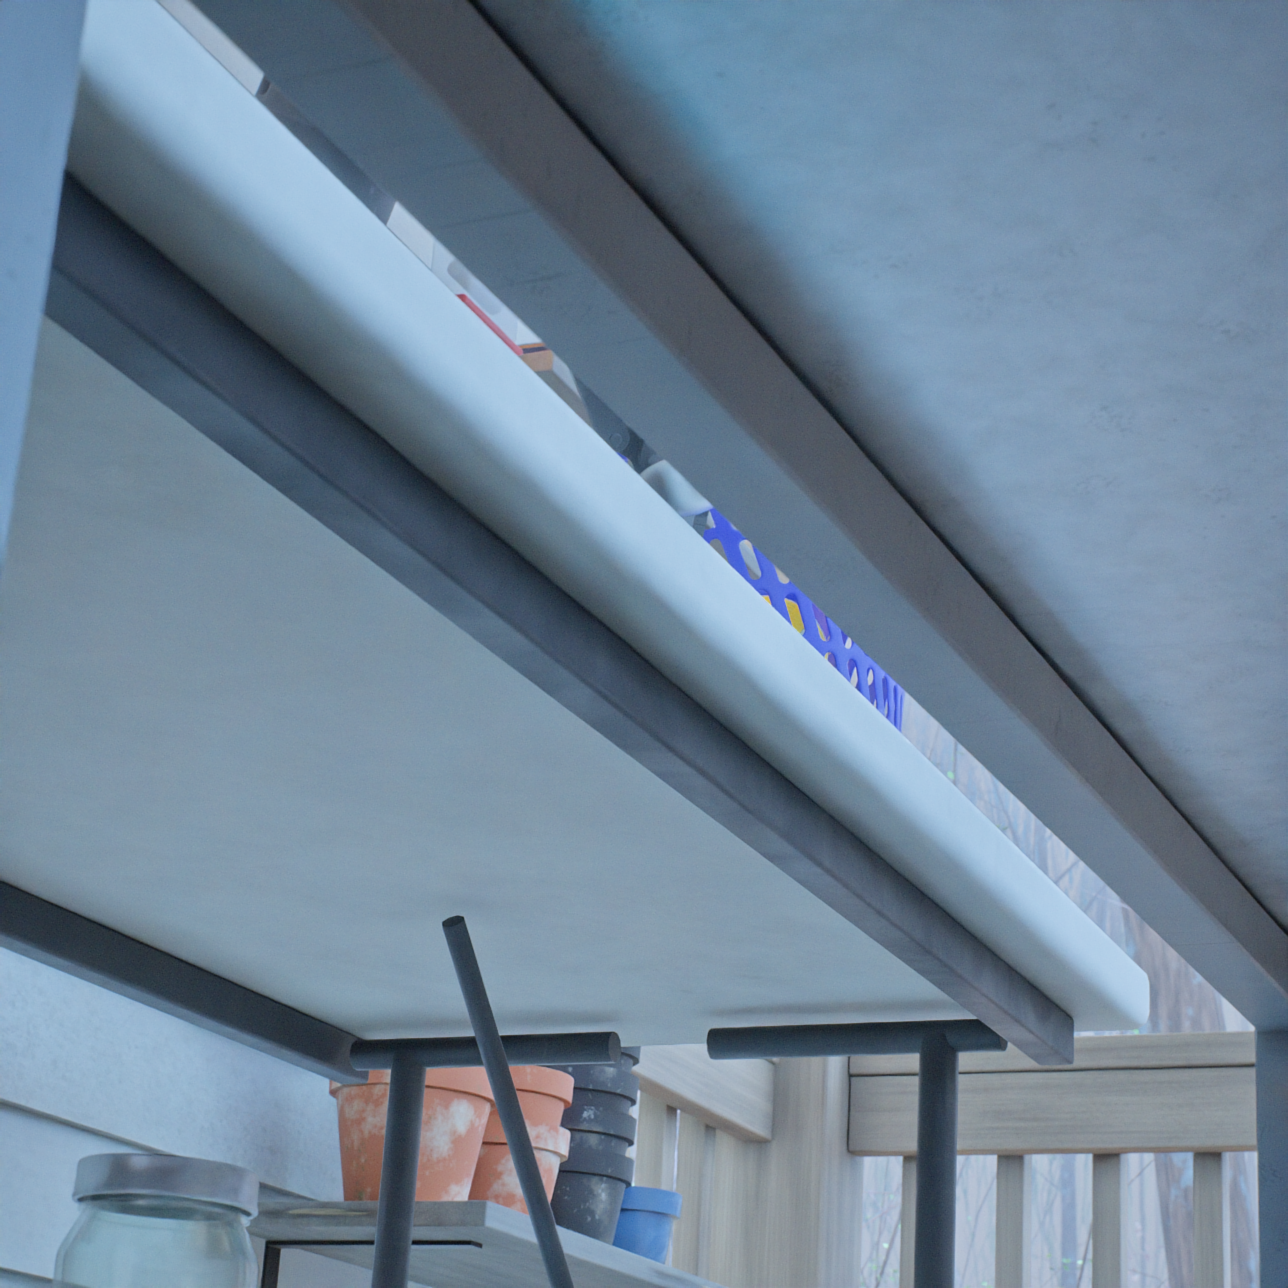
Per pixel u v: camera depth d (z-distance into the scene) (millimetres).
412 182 638
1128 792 1106
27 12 464
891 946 1412
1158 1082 2985
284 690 1171
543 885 1454
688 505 1063
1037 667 1001
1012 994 1553
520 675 1133
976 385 802
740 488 797
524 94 645
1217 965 1305
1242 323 755
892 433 837
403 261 853
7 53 457
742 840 1242
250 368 834
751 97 659
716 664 1106
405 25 593
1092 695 1054
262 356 841
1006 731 992
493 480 941
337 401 884
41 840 1429
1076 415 817
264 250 793
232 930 1594
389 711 1189
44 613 1097
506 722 1194
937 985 1489
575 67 652
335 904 1520
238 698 1185
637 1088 2455
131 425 915
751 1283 3027
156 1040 2106
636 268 696
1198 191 689
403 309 850
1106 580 941
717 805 1191
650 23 632
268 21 577
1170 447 835
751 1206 3059
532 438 931
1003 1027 1579
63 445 935
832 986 1637
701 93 659
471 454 921
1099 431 827
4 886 1514
